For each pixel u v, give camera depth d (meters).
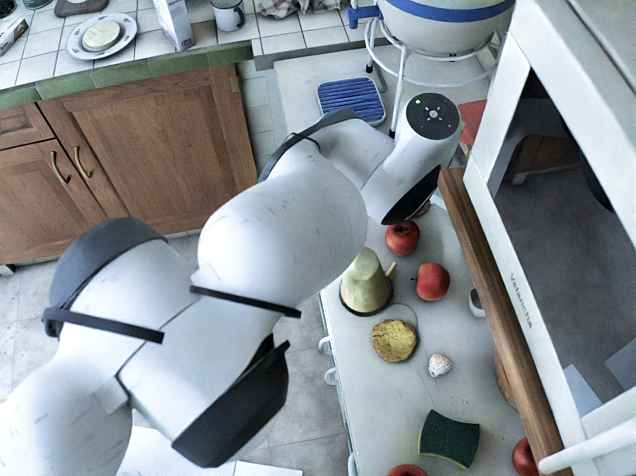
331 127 0.659
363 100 1.155
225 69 1.336
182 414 0.356
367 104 1.149
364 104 1.149
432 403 0.826
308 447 1.623
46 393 0.342
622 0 0.357
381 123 1.137
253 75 1.399
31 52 1.298
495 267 0.536
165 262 0.392
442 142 0.630
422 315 0.906
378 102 1.151
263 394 0.370
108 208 1.720
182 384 0.355
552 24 0.343
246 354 0.375
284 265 0.379
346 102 1.154
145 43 1.286
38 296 1.926
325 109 1.144
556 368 0.423
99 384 0.362
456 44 0.915
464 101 1.169
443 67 1.229
